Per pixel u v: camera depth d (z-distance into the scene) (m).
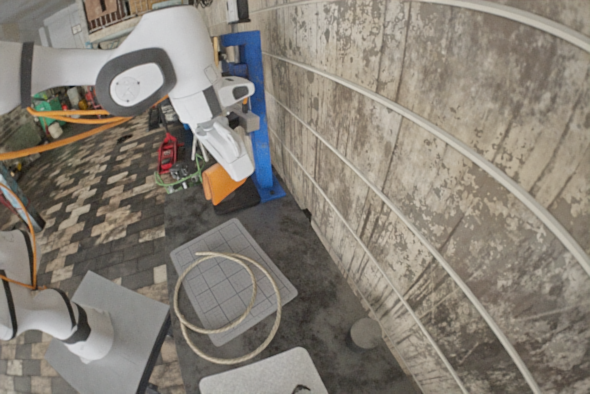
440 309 0.272
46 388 0.637
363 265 0.471
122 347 0.450
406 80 0.231
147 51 0.209
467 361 0.222
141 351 0.453
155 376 0.940
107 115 4.346
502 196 0.161
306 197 0.693
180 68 0.251
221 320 0.444
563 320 0.097
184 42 0.229
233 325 0.430
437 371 0.286
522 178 0.137
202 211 0.689
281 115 0.685
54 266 1.392
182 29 0.218
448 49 0.163
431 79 0.198
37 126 3.810
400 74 0.235
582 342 0.070
